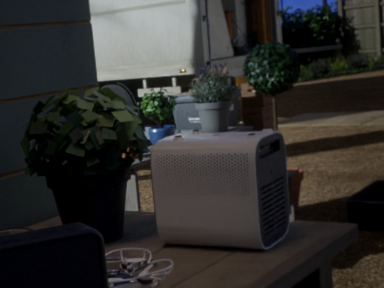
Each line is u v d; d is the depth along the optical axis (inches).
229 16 419.25
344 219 182.14
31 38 52.12
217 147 39.52
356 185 218.36
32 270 26.58
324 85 595.29
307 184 227.47
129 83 408.49
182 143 40.95
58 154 42.72
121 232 45.60
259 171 38.81
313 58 842.54
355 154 269.70
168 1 373.56
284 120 389.26
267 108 293.85
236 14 421.03
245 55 404.97
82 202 43.91
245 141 38.92
